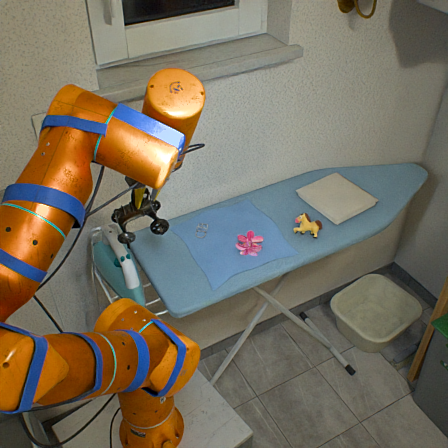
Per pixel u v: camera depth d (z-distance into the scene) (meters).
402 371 2.297
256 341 2.421
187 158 1.647
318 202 1.764
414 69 1.937
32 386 0.659
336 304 2.441
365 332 2.454
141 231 1.681
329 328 2.478
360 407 2.166
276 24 1.608
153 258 1.586
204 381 1.404
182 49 1.555
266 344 2.408
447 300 1.913
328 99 1.806
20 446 1.437
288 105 1.730
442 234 2.366
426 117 2.145
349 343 2.412
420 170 1.939
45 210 0.741
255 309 2.339
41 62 1.255
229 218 1.728
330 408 2.163
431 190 2.340
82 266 1.690
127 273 1.409
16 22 1.177
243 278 1.522
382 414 2.142
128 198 1.623
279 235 1.663
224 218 1.728
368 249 2.527
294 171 1.934
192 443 1.273
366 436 2.071
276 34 1.625
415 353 2.332
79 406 2.096
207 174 1.728
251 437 1.307
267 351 2.379
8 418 1.492
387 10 1.705
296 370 2.302
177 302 1.453
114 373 0.830
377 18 1.703
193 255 1.594
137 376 0.886
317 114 1.821
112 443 1.274
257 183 1.873
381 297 2.563
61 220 0.758
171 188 1.686
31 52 1.230
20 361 0.643
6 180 1.386
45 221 0.738
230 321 2.296
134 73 1.437
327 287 2.543
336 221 1.696
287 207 1.773
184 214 1.749
